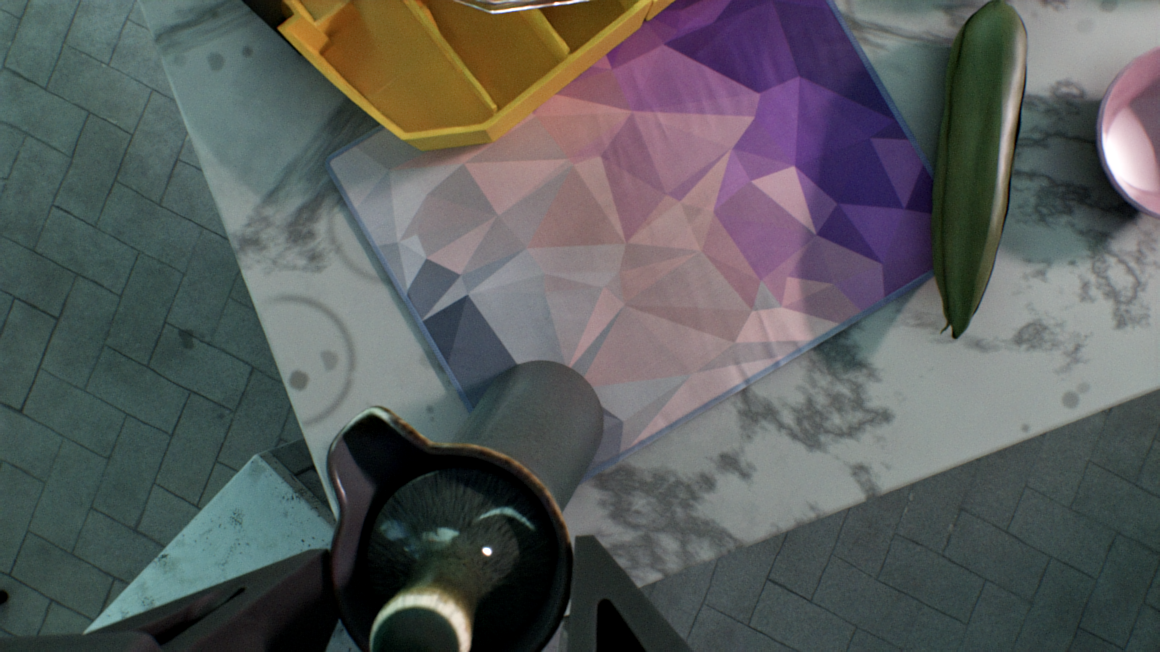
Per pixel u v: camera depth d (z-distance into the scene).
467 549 0.115
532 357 0.308
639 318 0.307
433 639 0.090
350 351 0.311
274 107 0.312
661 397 0.307
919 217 0.306
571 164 0.308
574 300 0.308
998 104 0.274
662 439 0.309
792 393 0.308
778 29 0.307
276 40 0.312
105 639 0.077
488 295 0.308
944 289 0.287
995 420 0.307
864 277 0.306
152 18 0.313
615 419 0.307
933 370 0.308
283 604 0.106
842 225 0.307
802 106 0.307
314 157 0.311
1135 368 0.307
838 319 0.306
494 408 0.199
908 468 0.308
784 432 0.308
